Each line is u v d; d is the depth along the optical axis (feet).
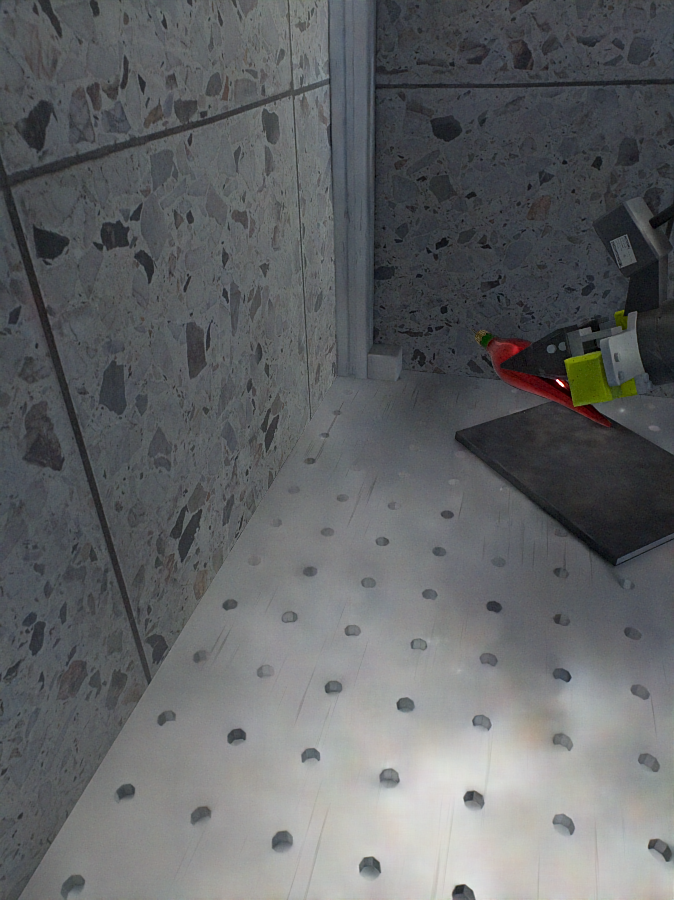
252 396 1.868
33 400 0.999
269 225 1.821
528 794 1.258
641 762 1.341
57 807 1.205
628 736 1.355
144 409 1.313
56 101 0.962
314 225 2.206
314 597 1.706
